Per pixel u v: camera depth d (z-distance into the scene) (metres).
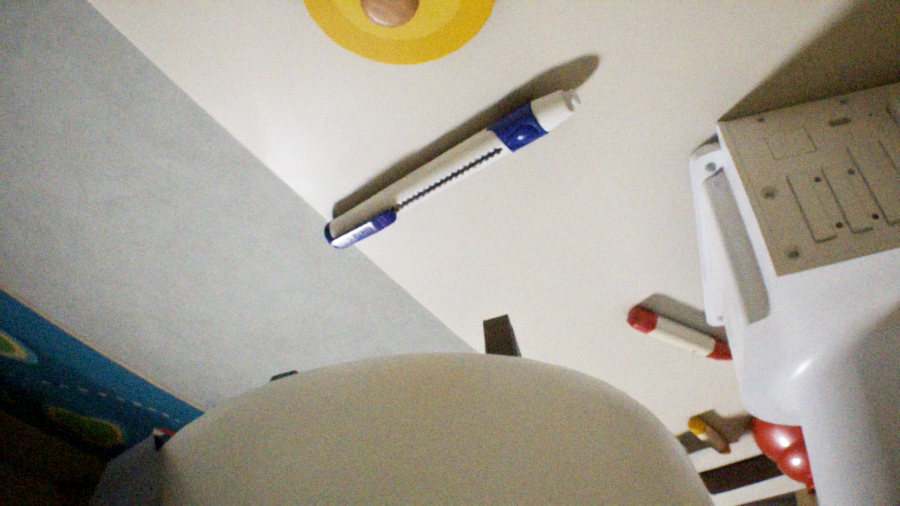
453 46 0.182
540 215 0.252
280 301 1.256
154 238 1.115
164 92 0.839
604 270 0.278
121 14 0.183
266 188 0.992
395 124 0.218
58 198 1.037
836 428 0.169
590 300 0.297
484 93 0.206
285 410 0.052
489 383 0.053
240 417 0.053
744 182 0.184
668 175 0.229
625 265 0.274
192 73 0.203
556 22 0.182
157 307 1.317
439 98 0.208
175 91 0.837
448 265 0.281
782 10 0.168
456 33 0.178
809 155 0.179
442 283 0.293
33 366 1.679
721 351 0.314
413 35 0.179
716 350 0.312
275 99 0.211
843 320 0.173
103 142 0.920
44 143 0.924
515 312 0.309
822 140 0.181
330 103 0.212
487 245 0.269
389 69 0.200
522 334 0.325
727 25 0.176
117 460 0.052
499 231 0.261
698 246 0.261
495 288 0.293
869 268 0.152
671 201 0.240
